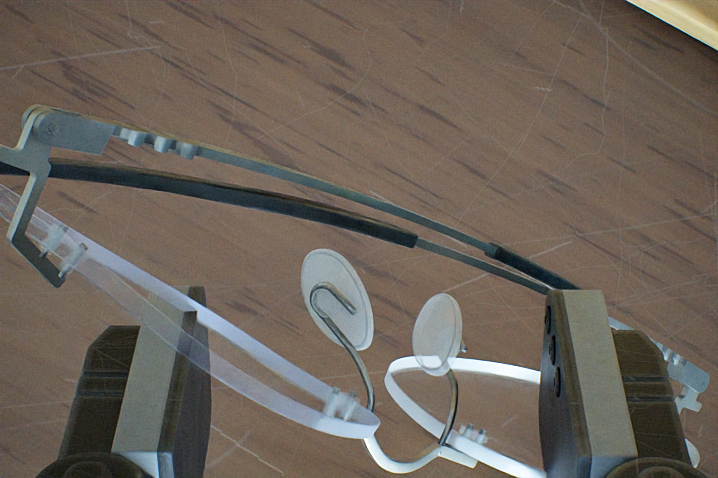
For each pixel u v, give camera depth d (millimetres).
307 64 285
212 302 284
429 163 282
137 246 286
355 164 283
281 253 283
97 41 289
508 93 282
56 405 285
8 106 289
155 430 171
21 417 286
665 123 279
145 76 287
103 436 176
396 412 280
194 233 285
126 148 287
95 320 286
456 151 282
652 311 277
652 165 279
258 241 284
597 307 193
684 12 262
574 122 280
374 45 284
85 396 183
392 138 283
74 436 176
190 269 285
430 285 281
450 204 281
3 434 286
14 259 288
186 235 285
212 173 285
